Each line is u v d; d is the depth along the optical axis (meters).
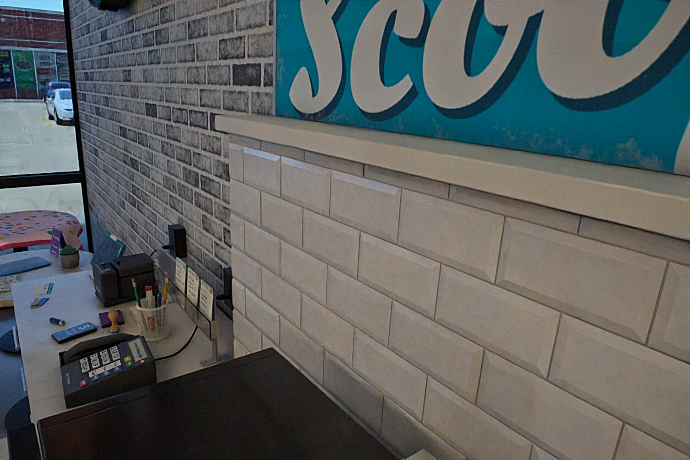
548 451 0.476
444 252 0.549
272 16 1.003
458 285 0.539
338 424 0.566
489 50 0.592
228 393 0.613
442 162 0.506
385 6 0.726
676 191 0.352
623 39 0.466
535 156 0.528
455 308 0.547
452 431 0.579
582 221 0.415
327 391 0.814
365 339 0.700
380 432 0.707
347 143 0.633
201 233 1.543
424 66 0.682
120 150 2.328
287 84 0.986
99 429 0.533
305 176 0.766
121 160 2.339
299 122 0.873
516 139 0.580
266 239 0.910
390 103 0.749
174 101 1.579
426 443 0.621
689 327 0.356
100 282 1.401
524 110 0.566
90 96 2.788
